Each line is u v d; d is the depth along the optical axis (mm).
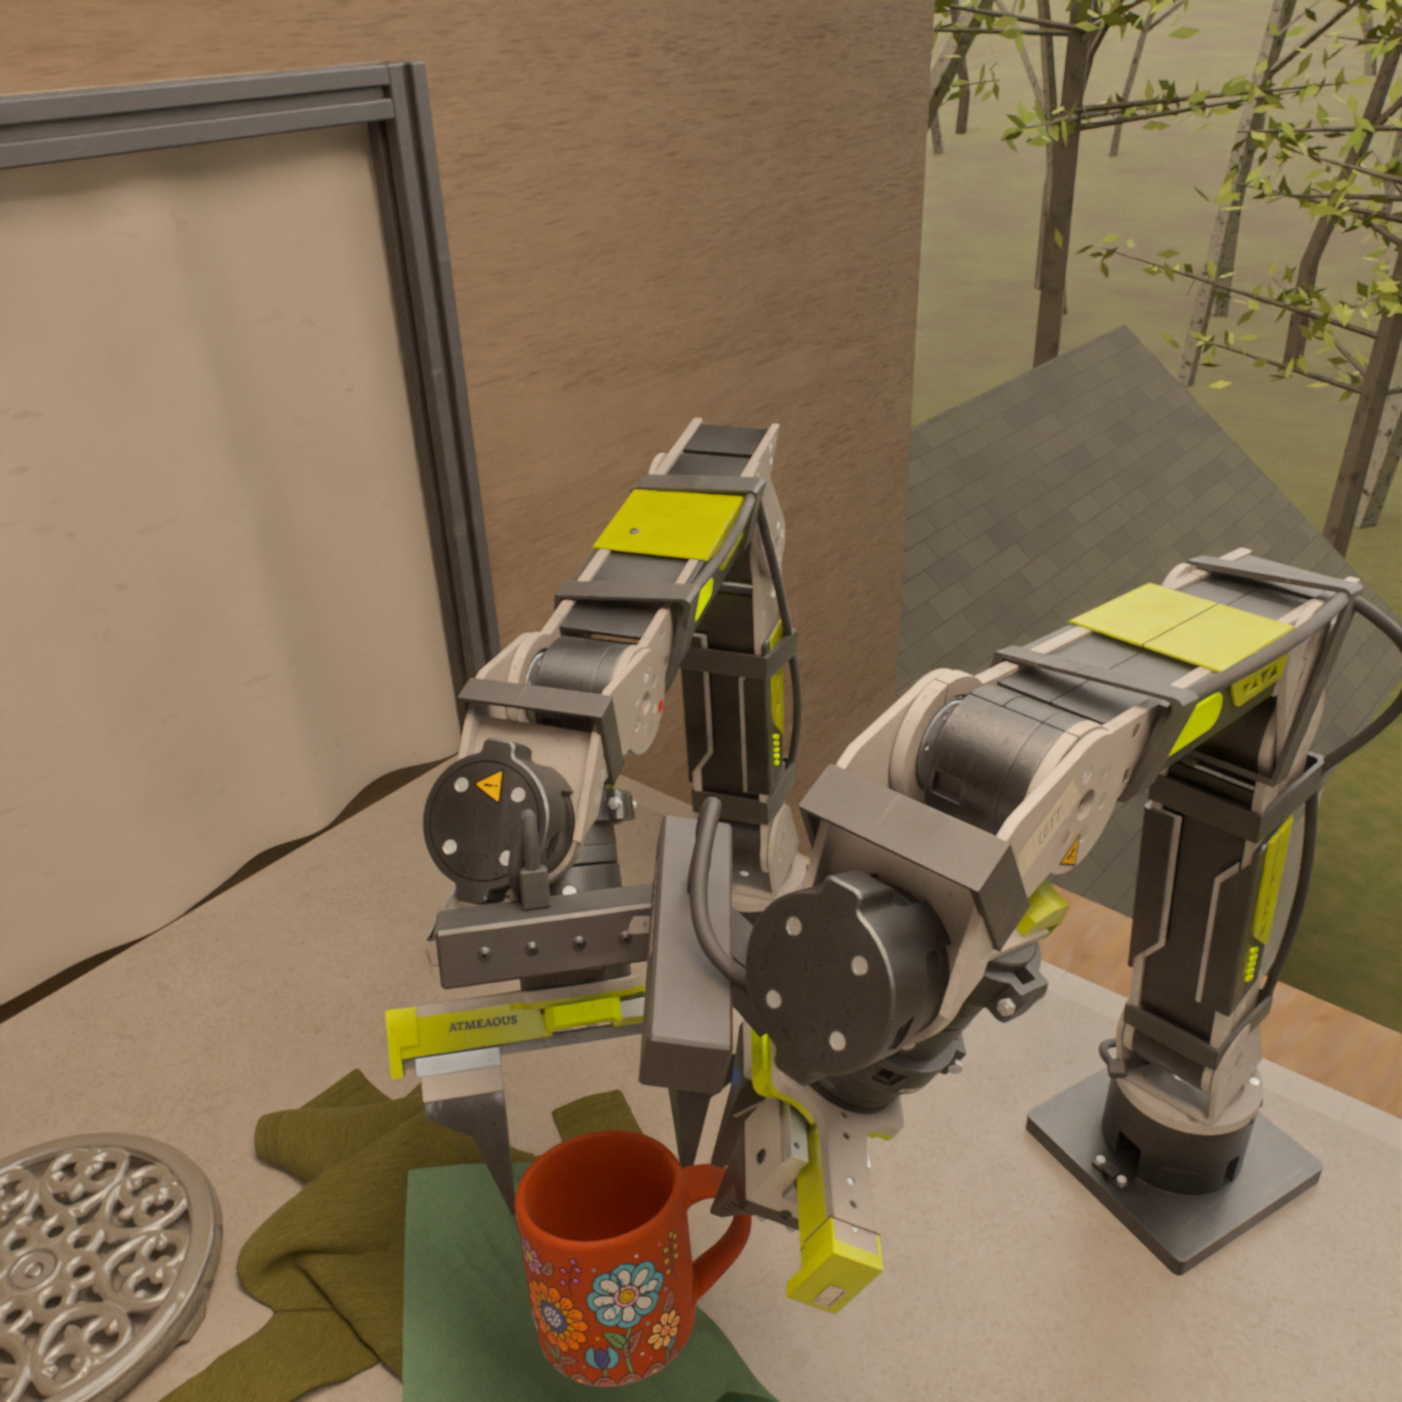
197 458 1024
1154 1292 781
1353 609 578
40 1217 857
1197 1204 818
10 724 966
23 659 953
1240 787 635
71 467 948
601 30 1339
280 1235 795
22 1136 918
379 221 1096
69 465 946
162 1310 767
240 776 1165
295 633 1158
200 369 1001
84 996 1045
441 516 1214
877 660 2272
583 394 1488
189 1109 935
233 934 1107
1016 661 493
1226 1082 769
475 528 1221
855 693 2247
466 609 1245
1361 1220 820
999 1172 862
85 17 955
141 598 1027
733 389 1704
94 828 1042
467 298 1313
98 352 943
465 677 1307
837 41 1643
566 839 570
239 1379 744
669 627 660
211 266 993
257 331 1048
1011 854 399
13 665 950
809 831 448
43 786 1001
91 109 831
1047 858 427
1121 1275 792
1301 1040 1957
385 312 1124
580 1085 943
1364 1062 1914
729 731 908
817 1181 467
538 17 1272
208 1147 904
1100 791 442
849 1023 403
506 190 1308
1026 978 460
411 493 1205
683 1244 573
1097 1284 787
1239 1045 759
